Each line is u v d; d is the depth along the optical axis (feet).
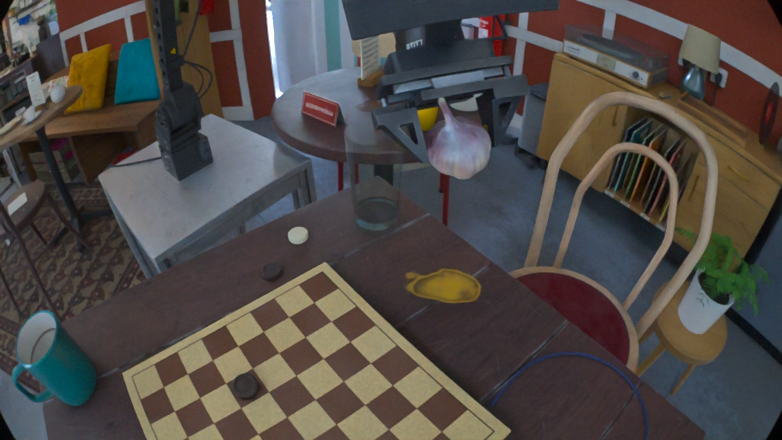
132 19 6.790
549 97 5.370
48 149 4.307
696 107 3.878
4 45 7.668
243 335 1.317
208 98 7.494
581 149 5.282
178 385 1.126
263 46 7.514
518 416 1.113
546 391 1.176
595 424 1.049
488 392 1.194
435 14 0.620
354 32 0.626
